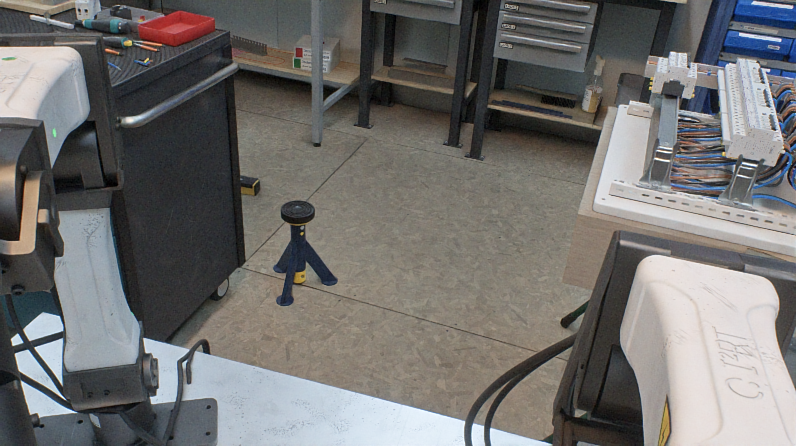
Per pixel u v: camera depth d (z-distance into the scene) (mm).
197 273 2070
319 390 874
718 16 2741
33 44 1740
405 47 3737
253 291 2403
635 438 405
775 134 1308
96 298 632
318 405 853
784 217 1323
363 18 3310
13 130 359
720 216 1357
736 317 304
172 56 1733
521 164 3360
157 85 1689
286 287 2345
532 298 2470
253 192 2940
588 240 1418
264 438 806
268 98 3847
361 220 2837
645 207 1381
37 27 1851
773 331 305
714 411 244
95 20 1842
